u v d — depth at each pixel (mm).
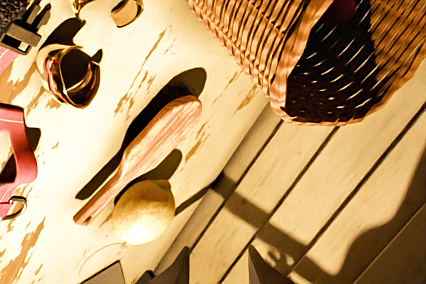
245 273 807
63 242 687
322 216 735
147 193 663
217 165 810
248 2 442
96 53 511
